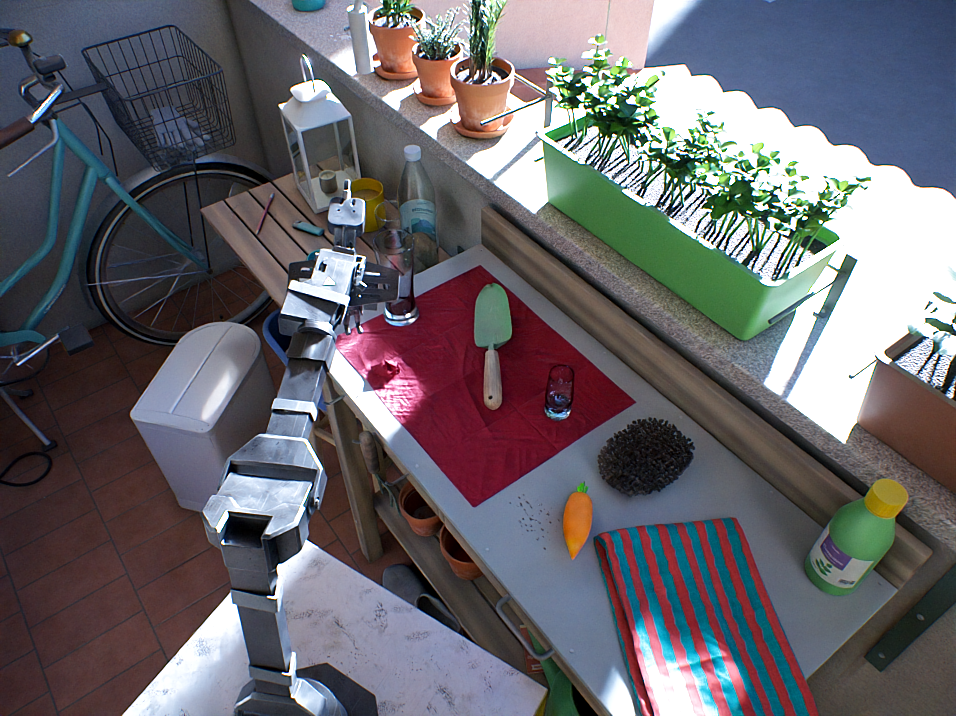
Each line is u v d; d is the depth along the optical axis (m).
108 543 2.059
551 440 1.220
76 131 2.205
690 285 1.184
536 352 1.353
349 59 1.807
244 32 2.234
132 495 2.161
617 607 1.024
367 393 1.295
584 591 1.046
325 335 0.851
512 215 1.476
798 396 1.083
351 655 1.059
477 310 1.404
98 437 2.304
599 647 0.993
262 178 2.297
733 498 1.143
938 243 2.540
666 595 1.030
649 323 1.276
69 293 2.496
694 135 1.175
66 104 2.146
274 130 2.419
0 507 2.142
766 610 0.997
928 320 0.949
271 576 0.735
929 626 1.063
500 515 1.129
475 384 1.304
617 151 1.300
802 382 1.101
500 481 1.169
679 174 1.141
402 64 1.720
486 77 1.514
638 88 1.198
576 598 1.039
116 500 2.151
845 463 1.038
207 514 0.714
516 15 2.923
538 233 1.402
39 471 2.223
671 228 1.148
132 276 2.597
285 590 1.126
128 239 2.506
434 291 1.467
